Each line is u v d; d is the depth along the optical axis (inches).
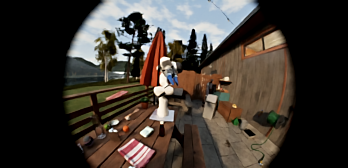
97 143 10.78
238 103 86.57
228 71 121.16
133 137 18.41
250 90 65.83
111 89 37.99
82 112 18.59
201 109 119.50
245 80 75.66
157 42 56.77
